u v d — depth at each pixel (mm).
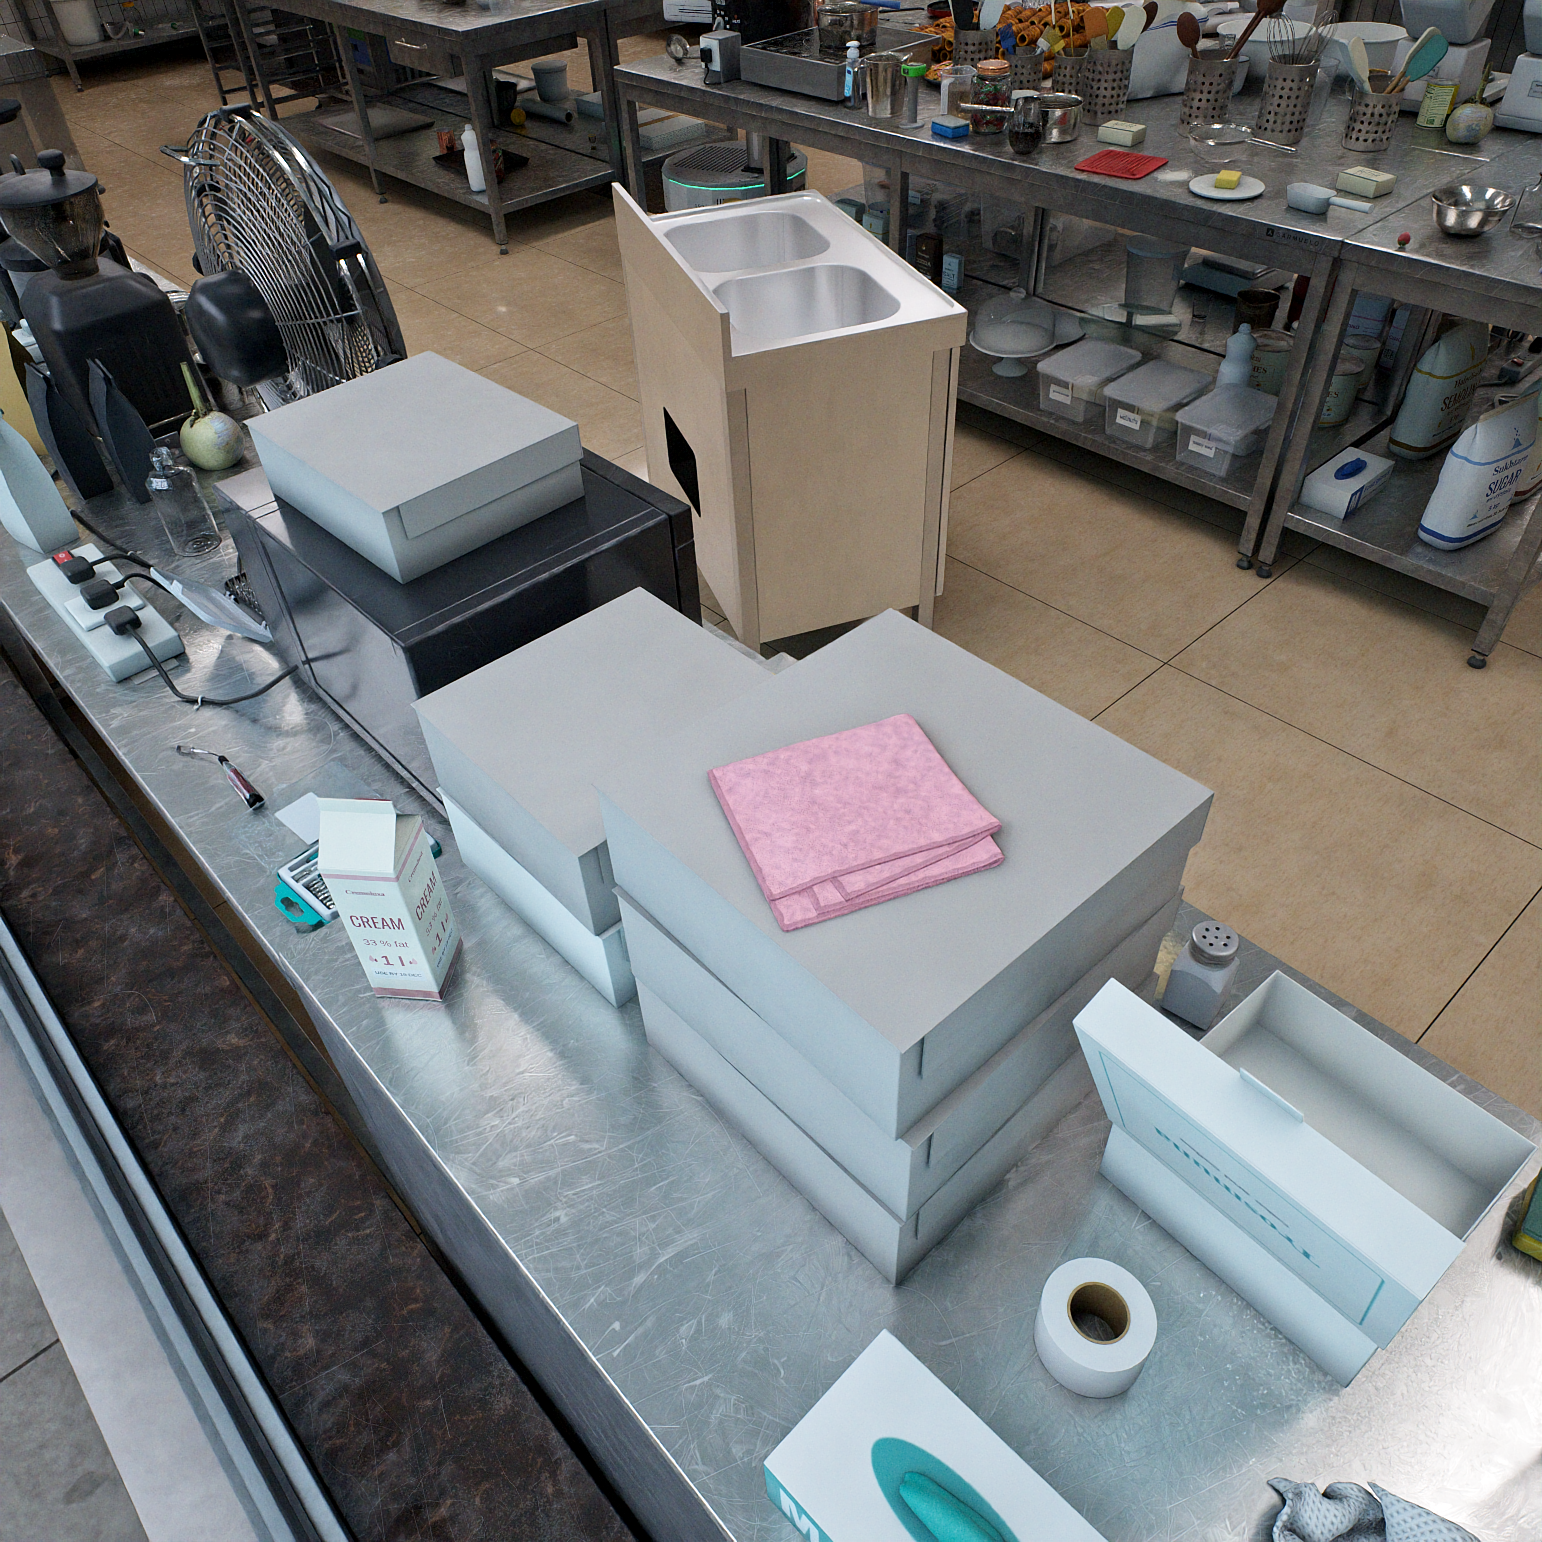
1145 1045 716
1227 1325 876
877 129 3299
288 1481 1260
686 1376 869
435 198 5766
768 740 894
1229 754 2599
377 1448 1322
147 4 8391
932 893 774
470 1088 1057
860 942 747
